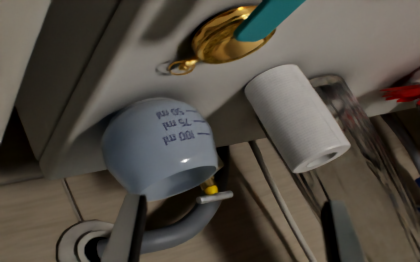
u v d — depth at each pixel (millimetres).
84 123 330
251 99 375
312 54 372
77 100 319
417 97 479
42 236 452
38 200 469
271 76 363
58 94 342
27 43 221
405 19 378
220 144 485
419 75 538
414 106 668
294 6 218
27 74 385
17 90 254
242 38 228
